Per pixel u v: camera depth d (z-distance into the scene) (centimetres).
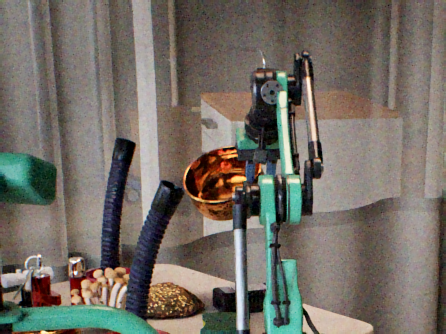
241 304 130.3
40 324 120.2
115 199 181.0
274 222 133.9
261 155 158.2
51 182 121.1
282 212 134.4
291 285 133.9
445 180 717.0
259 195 134.6
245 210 131.5
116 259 182.9
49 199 121.1
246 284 130.8
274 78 146.9
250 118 161.5
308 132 139.9
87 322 121.3
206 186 178.1
